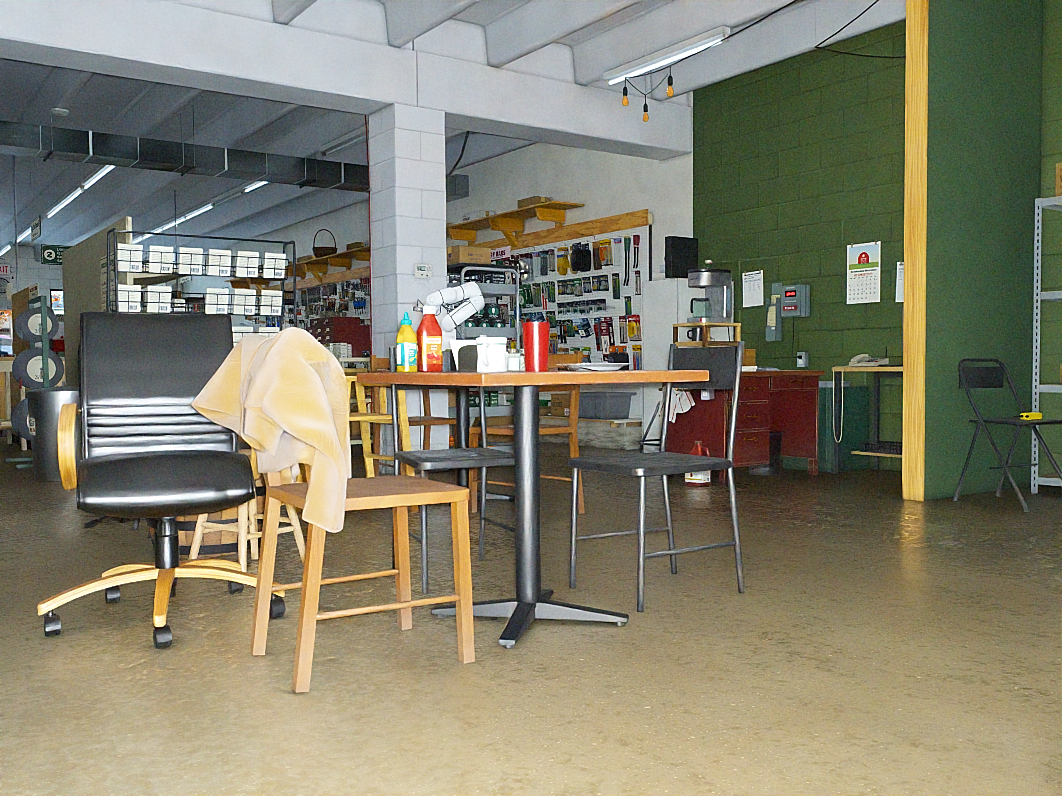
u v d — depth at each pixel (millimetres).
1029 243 5891
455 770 1827
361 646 2646
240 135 9291
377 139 6937
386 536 4367
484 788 1748
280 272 5316
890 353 6847
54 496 5859
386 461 6992
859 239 7022
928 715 2090
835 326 7217
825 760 1858
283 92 6440
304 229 15504
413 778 1794
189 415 3140
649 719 2082
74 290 8029
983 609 2983
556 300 9967
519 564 2868
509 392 10734
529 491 2848
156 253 4921
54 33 5476
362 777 1800
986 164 5590
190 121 9854
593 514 4959
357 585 3389
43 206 13671
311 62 6359
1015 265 5806
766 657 2514
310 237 15314
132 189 12766
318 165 9995
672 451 6490
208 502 2751
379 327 7007
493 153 10169
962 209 5462
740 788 1739
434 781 1780
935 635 2703
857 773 1798
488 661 2501
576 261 9381
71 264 8099
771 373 6271
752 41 7213
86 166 11155
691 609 3015
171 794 1735
